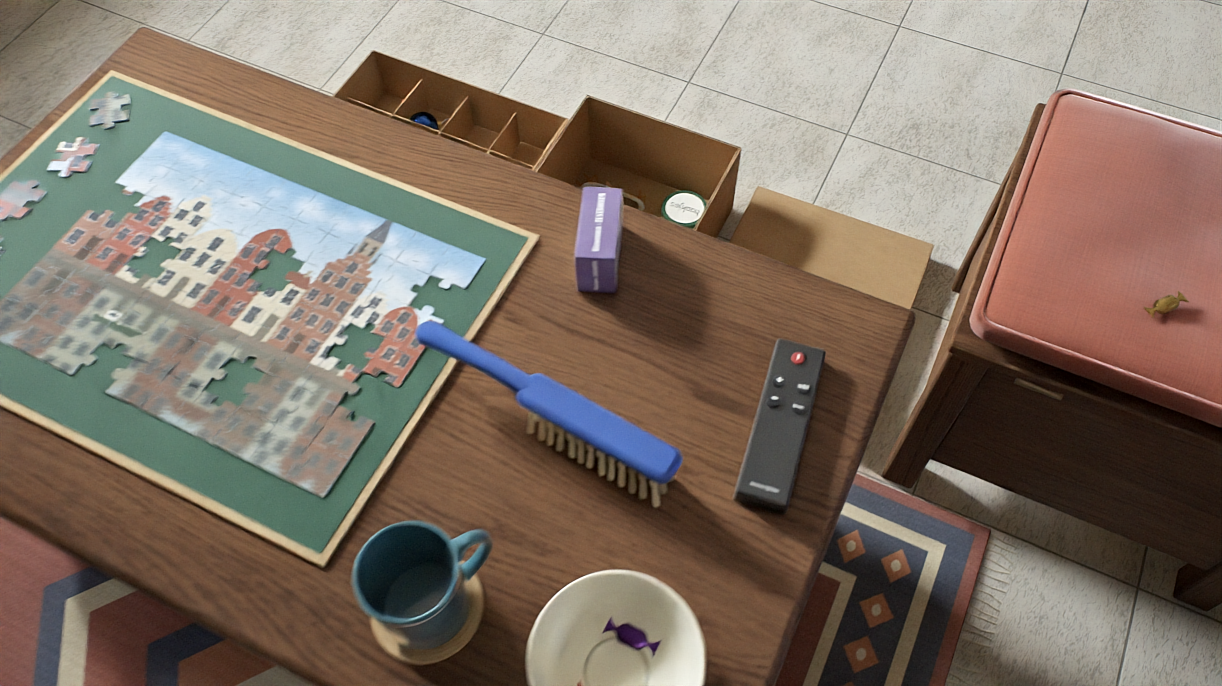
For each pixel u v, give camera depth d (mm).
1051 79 1794
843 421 923
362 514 883
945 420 1206
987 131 1731
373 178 1081
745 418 926
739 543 863
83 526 883
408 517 881
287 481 895
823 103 1774
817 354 938
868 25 1877
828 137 1732
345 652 820
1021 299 1055
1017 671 1255
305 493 888
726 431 919
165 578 856
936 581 1308
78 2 1951
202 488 893
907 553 1329
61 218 1059
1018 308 1051
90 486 903
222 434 919
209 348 968
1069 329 1034
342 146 1114
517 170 1091
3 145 1756
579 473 900
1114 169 1133
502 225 1045
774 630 823
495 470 903
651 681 791
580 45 1864
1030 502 1372
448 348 897
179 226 1048
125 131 1123
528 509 883
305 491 889
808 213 1599
